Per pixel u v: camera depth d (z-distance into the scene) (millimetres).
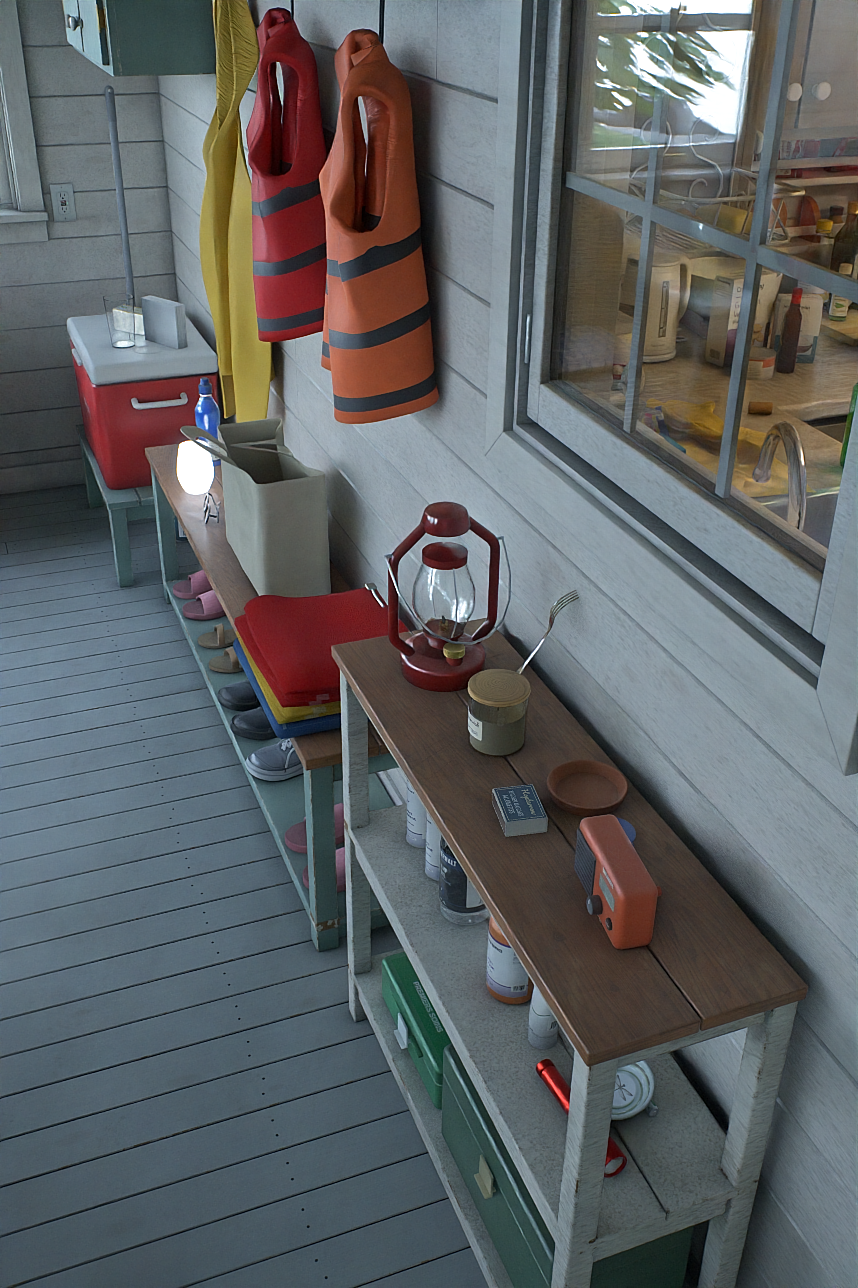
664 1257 1640
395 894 1935
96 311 4180
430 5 1867
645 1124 1573
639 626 1597
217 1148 2062
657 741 1601
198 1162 2038
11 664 3369
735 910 1432
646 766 1640
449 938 1854
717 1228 1557
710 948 1379
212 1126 2099
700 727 1494
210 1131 2090
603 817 1440
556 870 1488
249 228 2907
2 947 2453
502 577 1990
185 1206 1968
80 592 3729
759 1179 1549
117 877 2635
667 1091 1618
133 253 4135
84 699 3225
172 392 3598
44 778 2931
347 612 2454
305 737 2265
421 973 1841
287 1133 2089
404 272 1972
